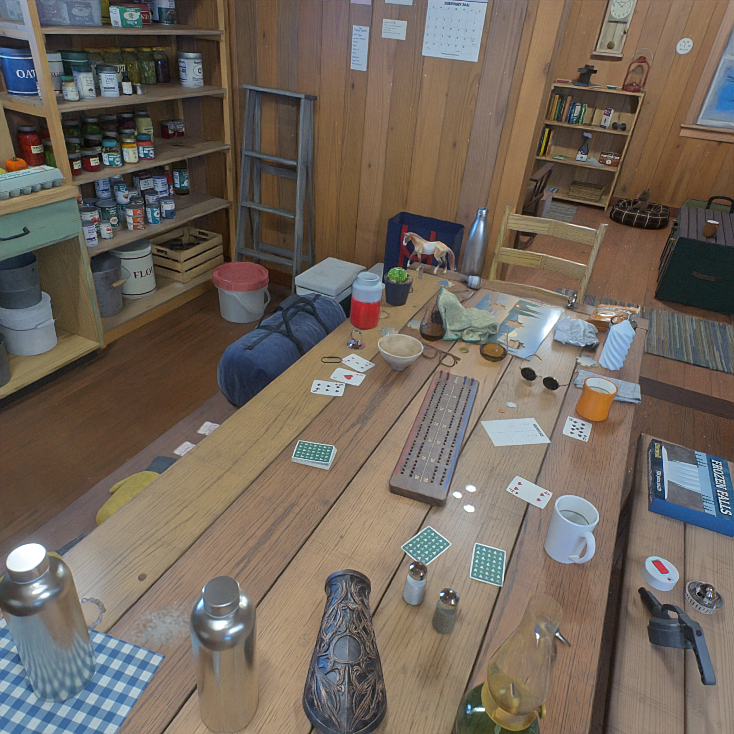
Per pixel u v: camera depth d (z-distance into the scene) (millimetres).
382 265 3251
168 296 3392
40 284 2864
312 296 2189
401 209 3213
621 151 5873
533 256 2427
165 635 931
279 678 887
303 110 3072
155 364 2939
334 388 1553
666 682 1260
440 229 2967
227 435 1355
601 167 5779
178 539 1091
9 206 2213
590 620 1016
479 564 1097
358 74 2977
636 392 1626
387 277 1987
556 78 5845
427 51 2776
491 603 1028
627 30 5315
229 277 3334
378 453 1343
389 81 2923
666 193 5882
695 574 1514
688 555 1566
